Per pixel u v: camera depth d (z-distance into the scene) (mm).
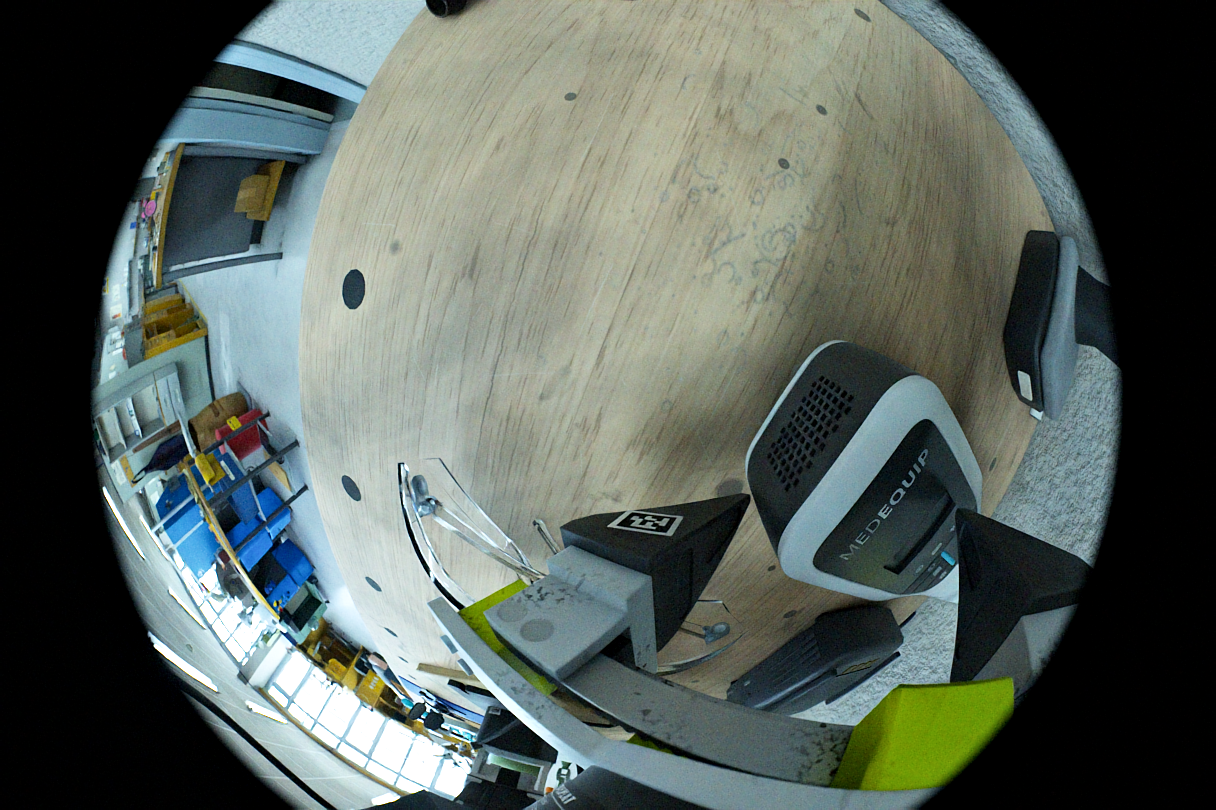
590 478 126
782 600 144
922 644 120
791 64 59
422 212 98
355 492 153
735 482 120
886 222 78
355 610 2265
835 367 75
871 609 136
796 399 87
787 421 87
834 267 89
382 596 200
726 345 104
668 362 108
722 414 112
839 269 89
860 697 143
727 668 178
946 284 78
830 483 59
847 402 64
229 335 1272
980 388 88
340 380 127
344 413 133
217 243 612
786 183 82
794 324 98
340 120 739
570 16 61
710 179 86
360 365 122
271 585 1425
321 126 687
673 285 100
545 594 61
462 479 134
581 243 98
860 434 56
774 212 86
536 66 73
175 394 880
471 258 103
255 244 990
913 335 90
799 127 72
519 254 101
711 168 84
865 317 93
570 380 114
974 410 92
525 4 57
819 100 64
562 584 64
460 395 121
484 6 56
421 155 89
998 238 56
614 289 102
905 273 83
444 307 110
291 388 1281
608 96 78
